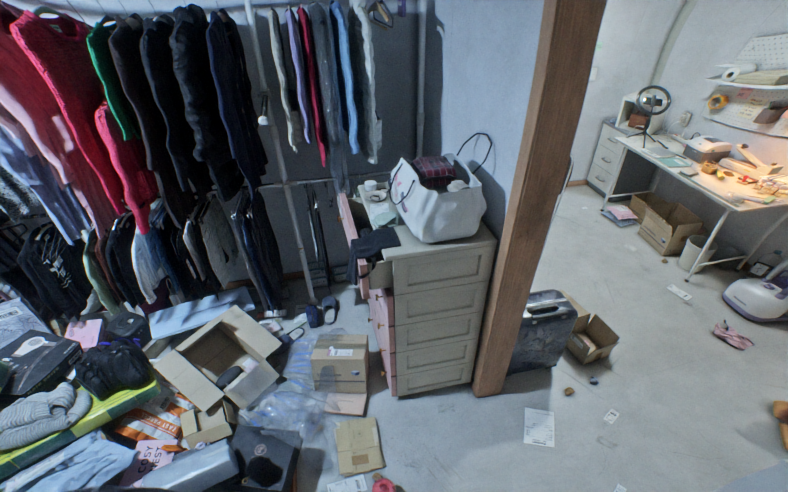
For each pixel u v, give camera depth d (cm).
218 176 178.6
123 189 177.8
